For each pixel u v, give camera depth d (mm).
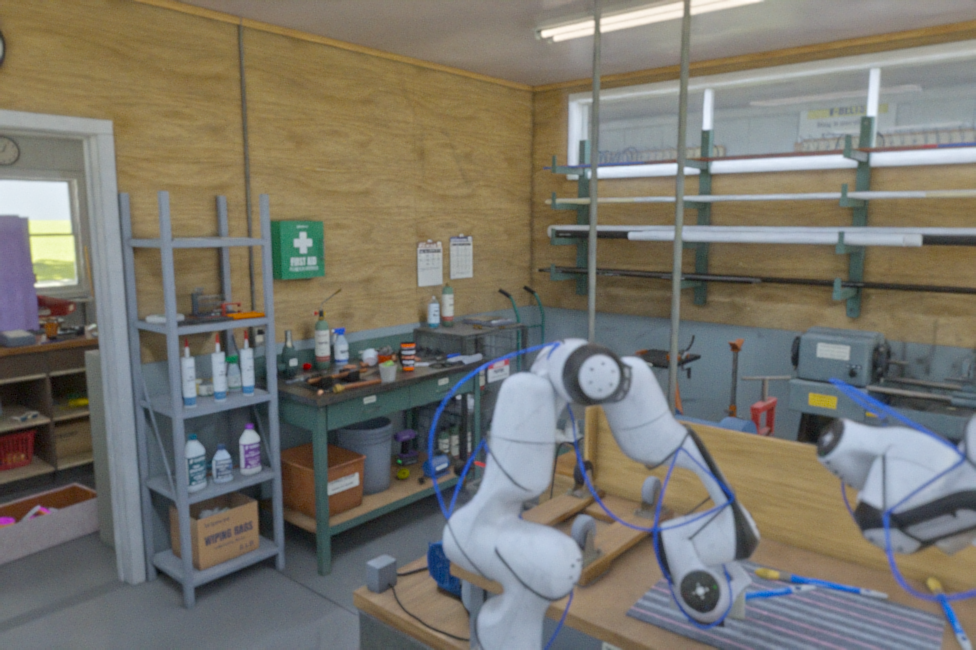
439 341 4709
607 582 1651
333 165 3944
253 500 3390
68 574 3399
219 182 3443
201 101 3337
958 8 3294
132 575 3286
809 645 1400
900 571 1682
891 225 3826
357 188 4087
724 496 1250
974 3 3217
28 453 4548
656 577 1675
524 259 5354
